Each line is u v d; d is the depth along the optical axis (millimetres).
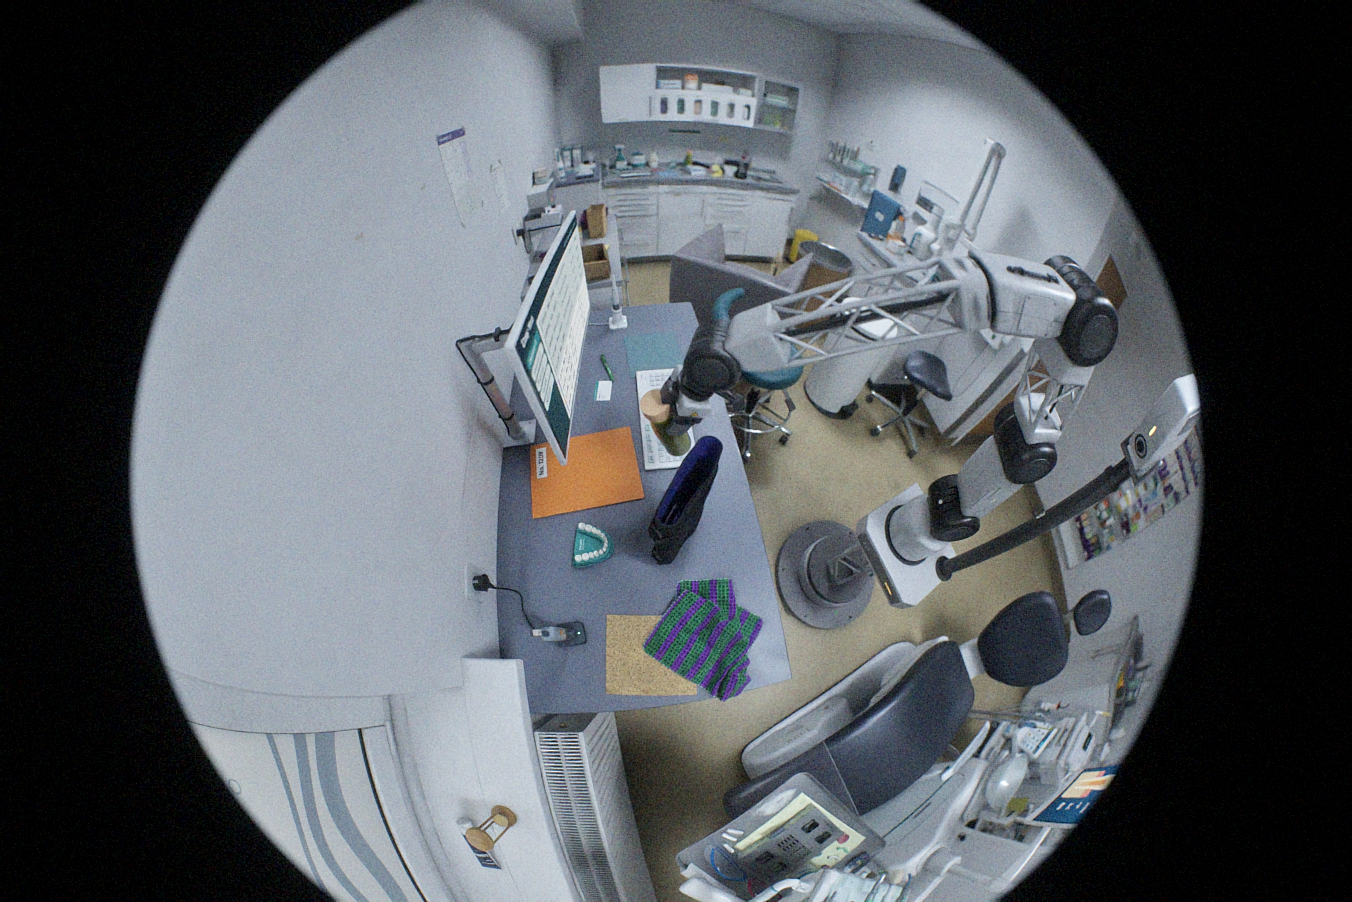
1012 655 716
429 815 323
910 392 2080
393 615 369
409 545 454
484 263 796
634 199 2113
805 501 1712
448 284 601
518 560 808
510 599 760
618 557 822
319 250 195
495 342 641
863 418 1987
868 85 928
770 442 1875
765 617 756
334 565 271
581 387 1068
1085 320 132
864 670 1263
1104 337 118
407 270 429
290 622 170
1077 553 1115
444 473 607
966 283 233
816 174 2094
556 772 658
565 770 625
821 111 1568
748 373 1367
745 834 414
